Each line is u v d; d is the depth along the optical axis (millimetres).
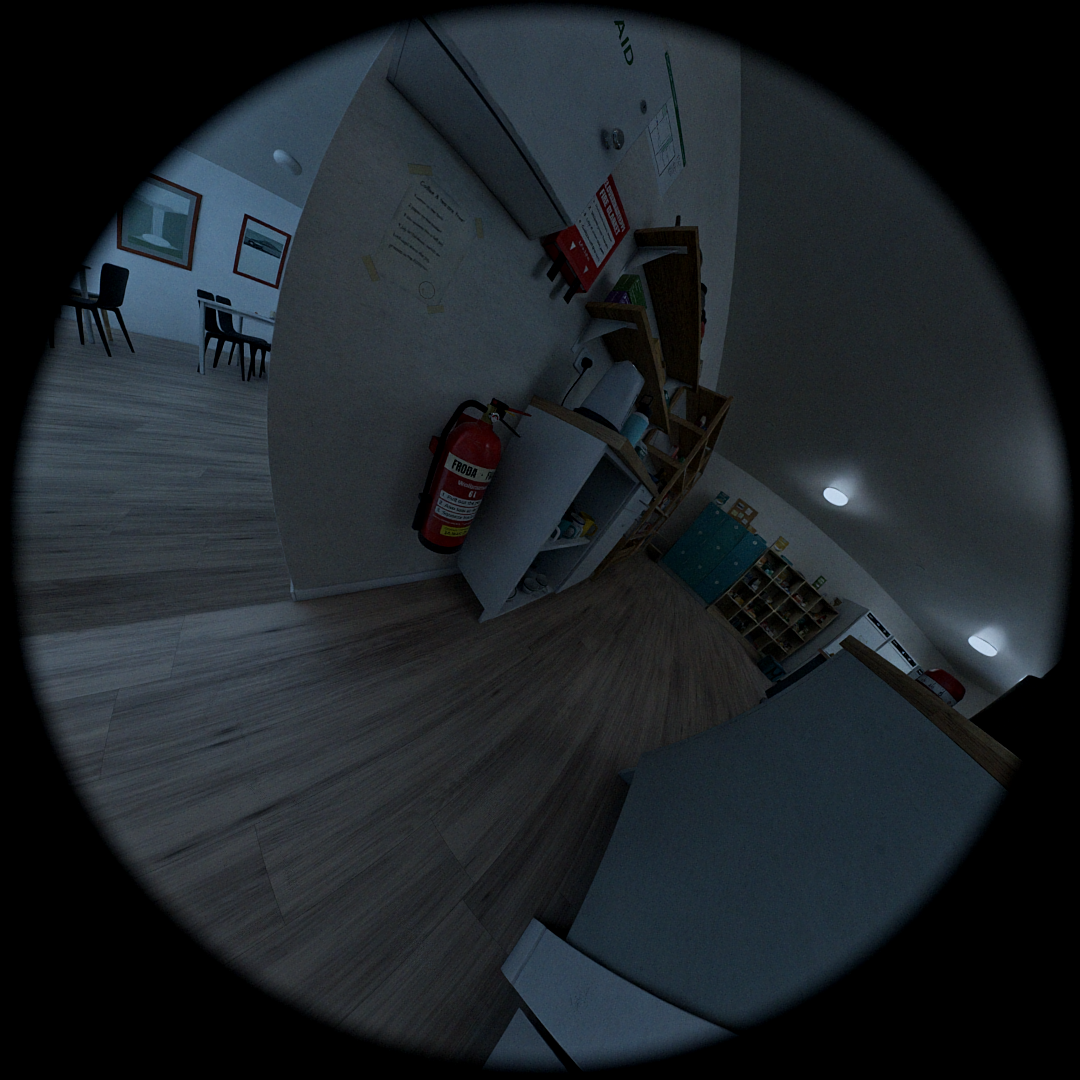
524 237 266
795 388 997
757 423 1724
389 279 217
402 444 468
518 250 285
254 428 800
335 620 517
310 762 236
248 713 215
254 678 268
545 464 594
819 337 572
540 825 347
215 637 248
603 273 412
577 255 315
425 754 391
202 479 415
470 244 237
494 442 488
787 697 305
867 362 438
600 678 925
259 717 226
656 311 608
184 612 213
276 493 307
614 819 406
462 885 183
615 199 226
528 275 339
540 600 1198
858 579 1751
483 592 813
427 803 300
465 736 480
